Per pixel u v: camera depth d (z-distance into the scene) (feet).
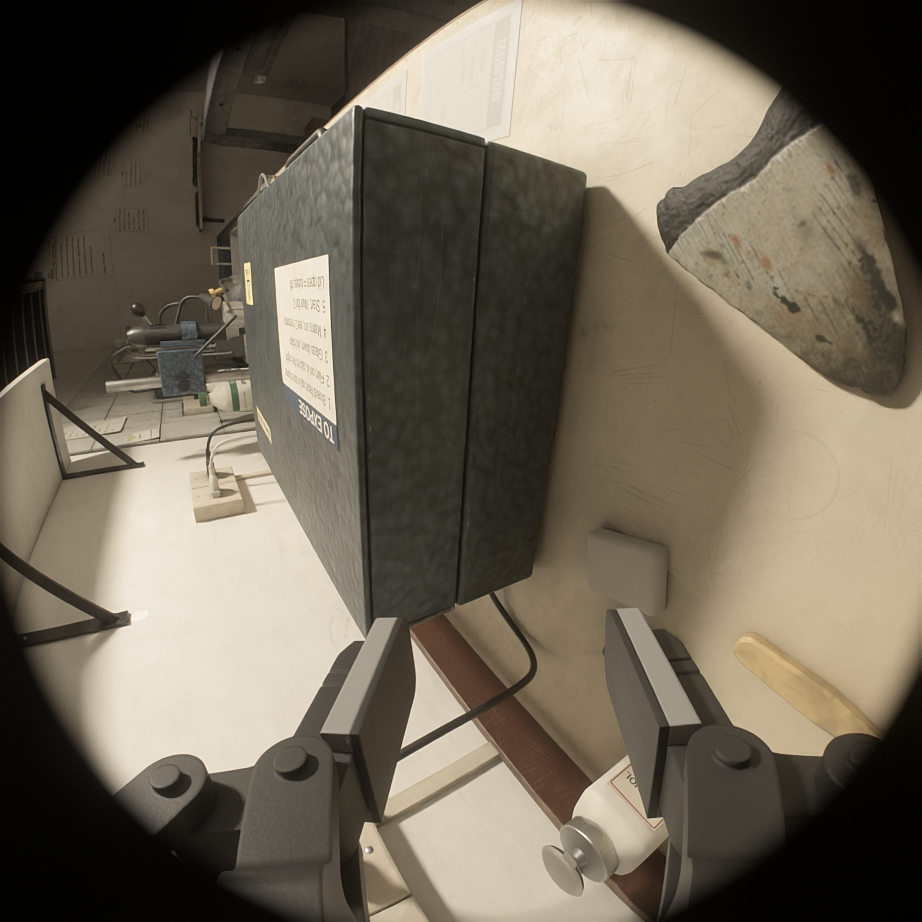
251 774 0.199
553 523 1.113
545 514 1.134
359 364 0.684
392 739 0.265
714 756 0.173
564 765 1.190
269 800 0.168
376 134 0.567
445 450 0.845
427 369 0.757
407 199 0.629
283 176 0.892
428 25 2.038
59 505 2.334
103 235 7.353
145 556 1.997
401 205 0.627
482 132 1.068
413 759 1.224
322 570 2.044
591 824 0.786
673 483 0.810
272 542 2.225
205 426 3.754
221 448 3.380
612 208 0.806
